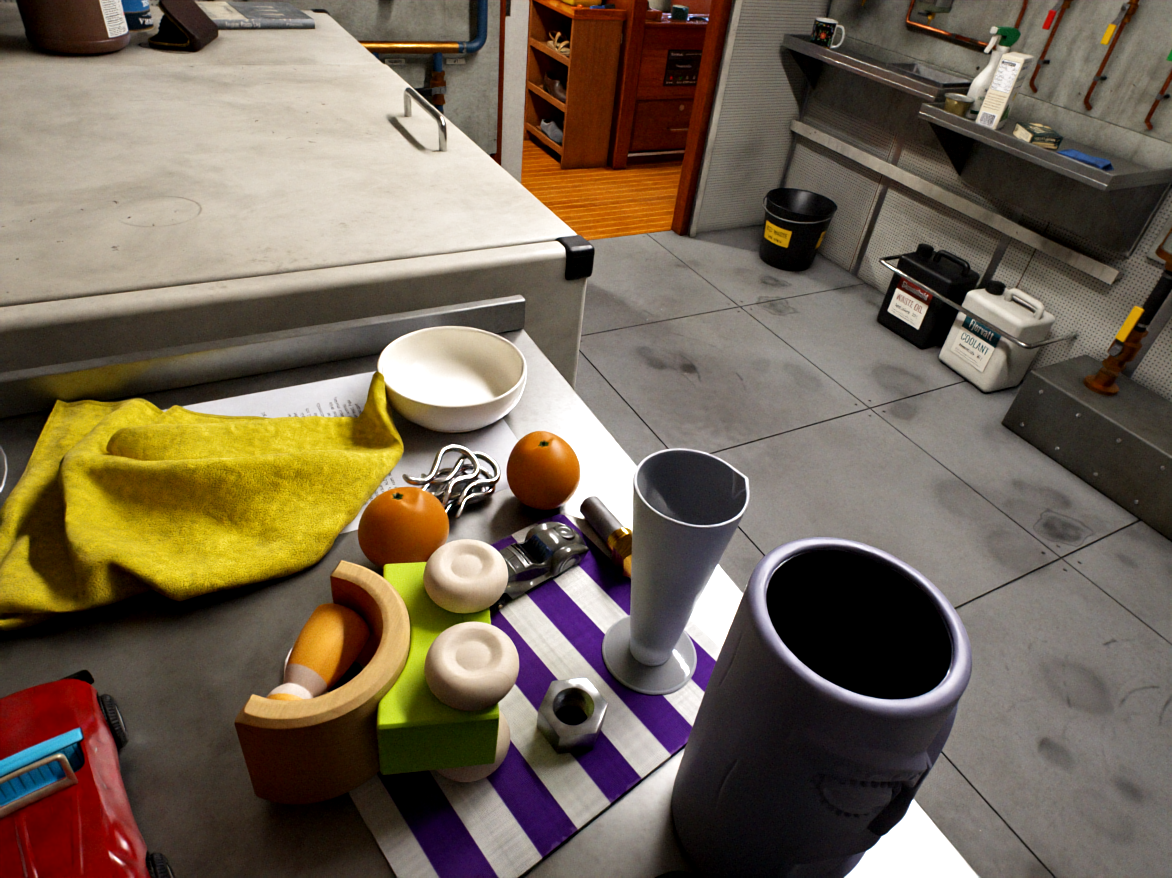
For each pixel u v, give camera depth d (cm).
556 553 44.2
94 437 47.6
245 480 44.2
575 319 78.3
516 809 33.9
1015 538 188.5
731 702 27.0
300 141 88.7
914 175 269.9
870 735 23.4
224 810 32.9
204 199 73.1
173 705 36.5
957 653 24.9
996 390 242.6
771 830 27.9
